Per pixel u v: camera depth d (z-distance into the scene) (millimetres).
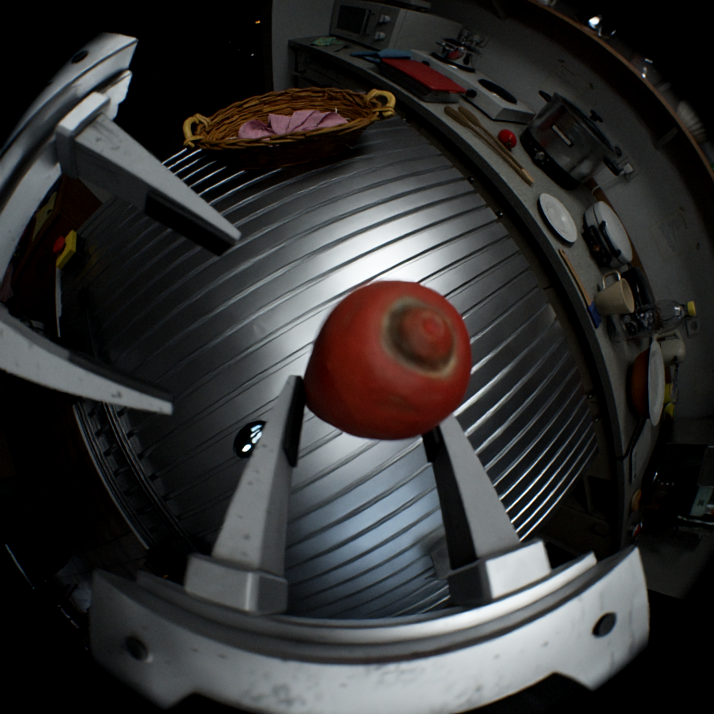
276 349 354
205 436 321
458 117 440
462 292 412
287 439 71
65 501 711
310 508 343
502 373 418
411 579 340
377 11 282
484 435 388
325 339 51
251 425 329
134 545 850
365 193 409
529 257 558
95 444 260
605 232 387
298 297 368
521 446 398
